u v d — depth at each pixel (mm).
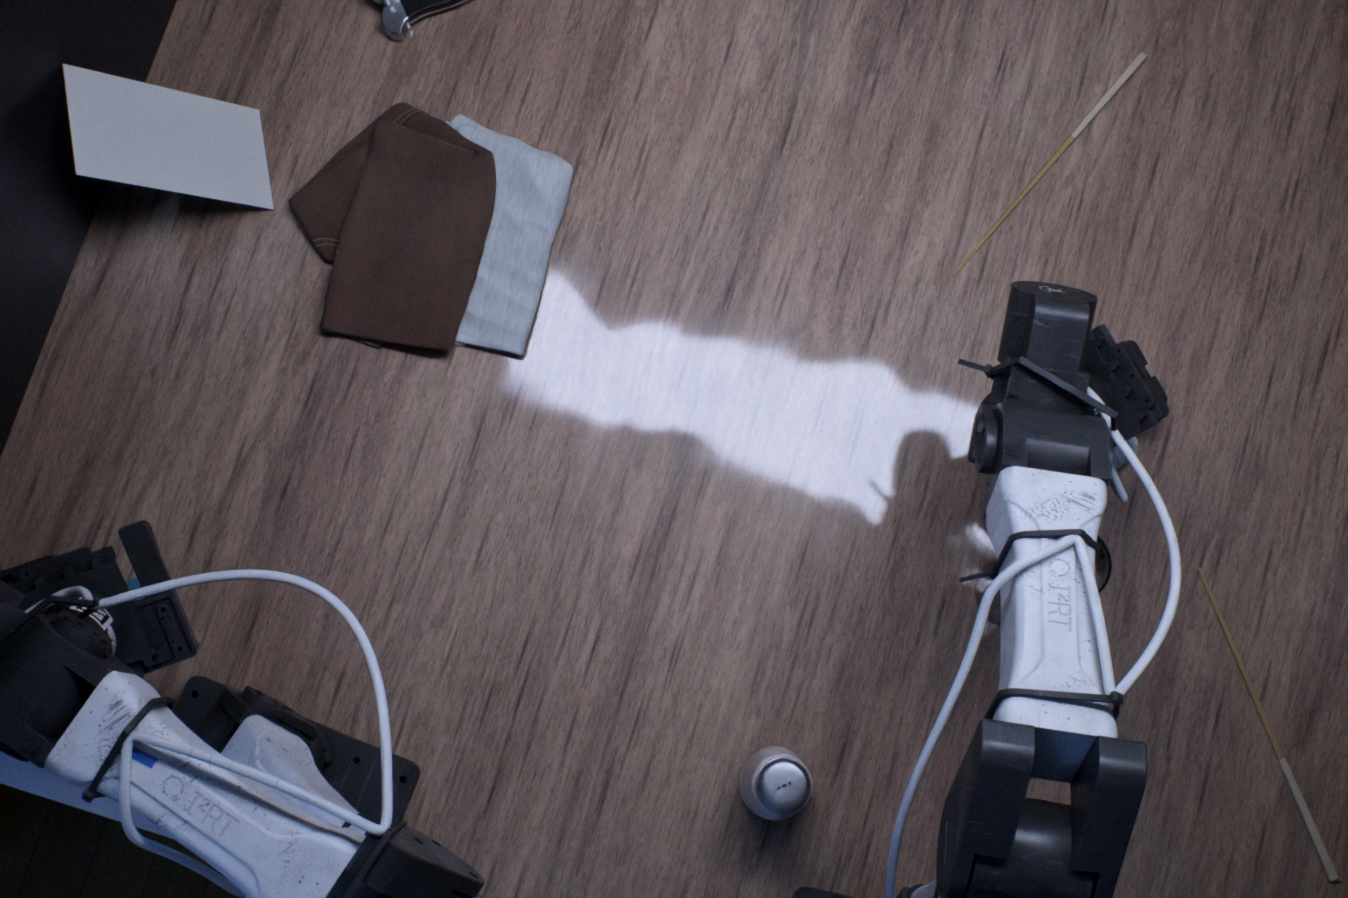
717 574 1350
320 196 1398
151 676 1336
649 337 1388
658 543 1355
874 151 1419
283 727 1197
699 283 1397
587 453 1369
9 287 1298
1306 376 1380
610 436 1372
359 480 1366
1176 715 1327
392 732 1327
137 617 1140
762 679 1334
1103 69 1432
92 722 950
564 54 1436
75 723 950
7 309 1305
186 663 1338
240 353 1386
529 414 1376
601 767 1321
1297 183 1412
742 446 1370
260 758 1138
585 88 1430
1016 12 1443
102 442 1372
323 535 1357
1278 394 1377
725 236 1405
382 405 1378
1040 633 944
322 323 1377
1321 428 1372
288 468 1368
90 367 1384
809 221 1407
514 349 1372
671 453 1369
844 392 1379
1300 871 1304
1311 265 1398
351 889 920
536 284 1382
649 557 1353
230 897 2129
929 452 1369
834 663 1336
